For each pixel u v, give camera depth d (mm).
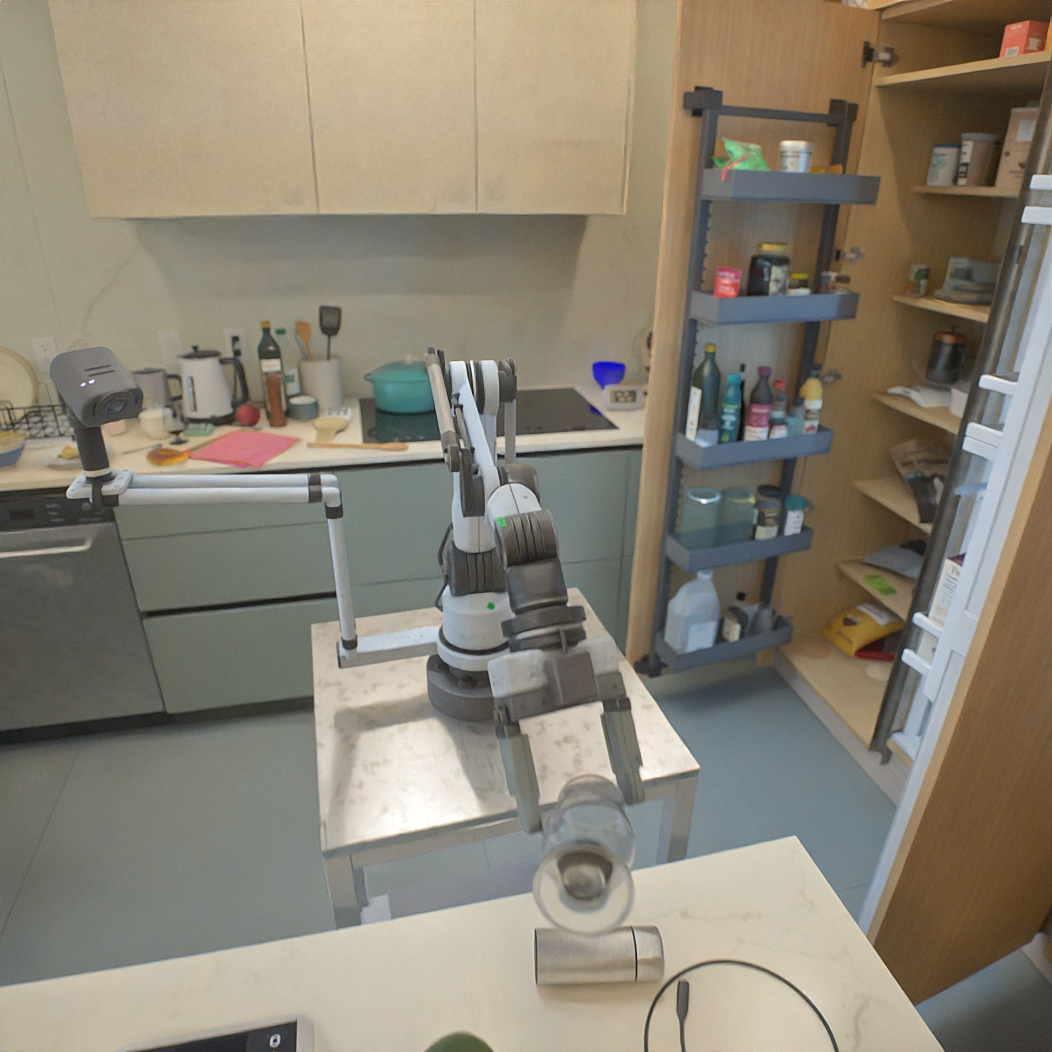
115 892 1771
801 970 703
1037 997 1546
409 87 1902
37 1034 629
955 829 1143
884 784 2106
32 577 1956
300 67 1823
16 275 2165
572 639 558
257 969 697
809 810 2053
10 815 1978
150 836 1933
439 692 1019
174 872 1832
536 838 1959
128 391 716
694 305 1839
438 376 796
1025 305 1513
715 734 2342
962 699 981
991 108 1948
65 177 2089
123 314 2287
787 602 2551
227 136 1851
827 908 766
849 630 2512
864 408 2277
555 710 545
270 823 1987
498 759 951
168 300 2303
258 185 1917
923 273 2050
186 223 2221
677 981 693
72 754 2205
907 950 1287
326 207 1981
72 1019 644
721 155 1775
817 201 1723
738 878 801
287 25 1777
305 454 2033
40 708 2129
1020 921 1470
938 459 2271
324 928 1704
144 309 2296
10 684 2073
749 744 2300
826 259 1950
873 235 2030
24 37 1920
